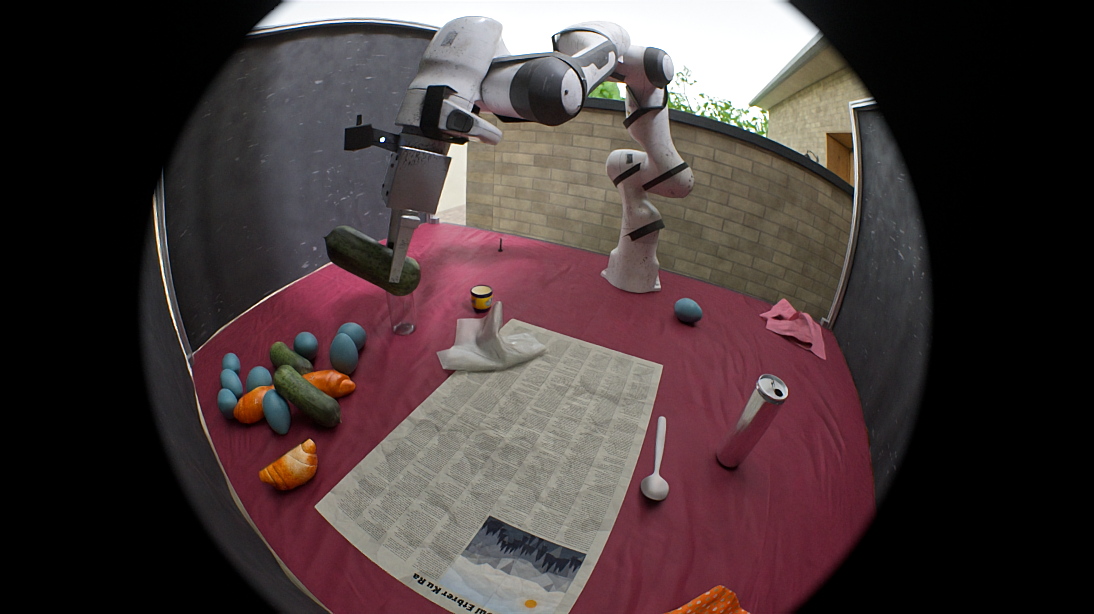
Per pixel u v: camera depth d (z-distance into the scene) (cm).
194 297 45.2
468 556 29.9
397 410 49.5
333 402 42.8
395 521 32.4
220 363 47.6
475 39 26.9
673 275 106.1
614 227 161.9
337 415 42.6
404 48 86.6
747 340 73.8
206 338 52.0
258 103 44.5
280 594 8.4
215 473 20.7
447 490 38.2
